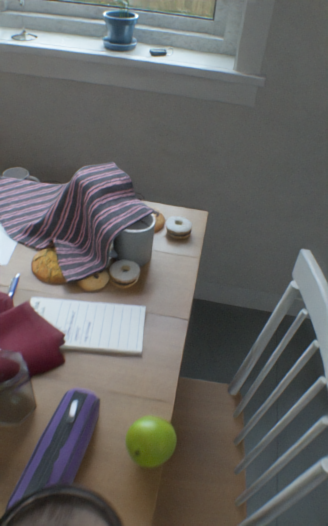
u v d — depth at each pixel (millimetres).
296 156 1494
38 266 908
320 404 1610
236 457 963
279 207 1625
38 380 725
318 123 1412
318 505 1336
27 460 625
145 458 597
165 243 1017
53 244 953
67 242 959
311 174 1525
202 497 893
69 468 578
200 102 1434
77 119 1538
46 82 1472
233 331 1838
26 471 565
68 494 453
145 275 933
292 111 1403
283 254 1752
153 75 1390
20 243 974
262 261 1789
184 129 1500
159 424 618
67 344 775
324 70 1310
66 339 783
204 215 1112
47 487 454
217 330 1835
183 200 1673
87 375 741
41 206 1075
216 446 979
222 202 1651
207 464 946
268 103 1400
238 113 1436
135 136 1544
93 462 633
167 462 942
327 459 611
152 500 600
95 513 445
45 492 452
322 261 1742
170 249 1003
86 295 876
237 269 1835
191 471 932
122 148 1580
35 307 831
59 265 906
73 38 1459
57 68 1422
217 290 1906
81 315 827
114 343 786
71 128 1563
